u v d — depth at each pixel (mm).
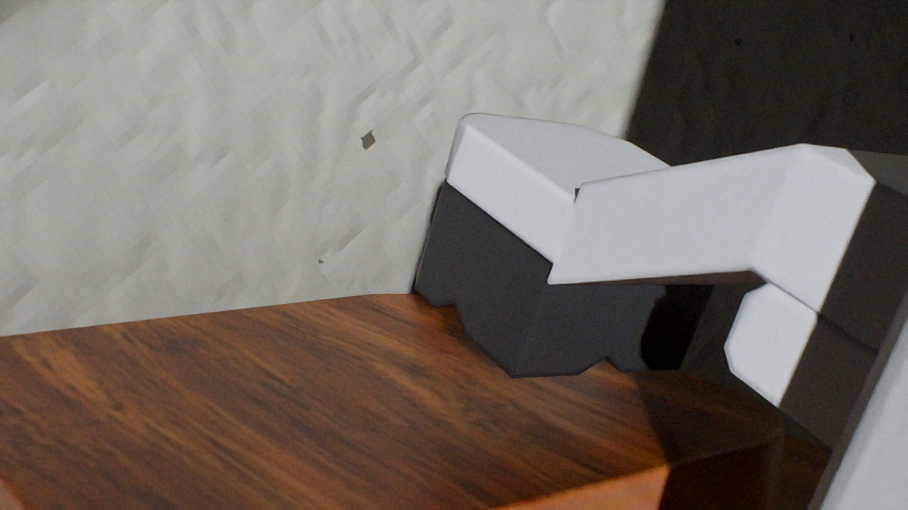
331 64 133
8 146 114
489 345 90
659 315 94
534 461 87
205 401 98
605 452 89
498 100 146
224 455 86
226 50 125
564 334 89
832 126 183
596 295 89
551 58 150
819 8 177
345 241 137
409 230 142
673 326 96
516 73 147
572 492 81
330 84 133
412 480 82
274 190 131
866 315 63
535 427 94
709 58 166
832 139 184
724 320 176
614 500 84
